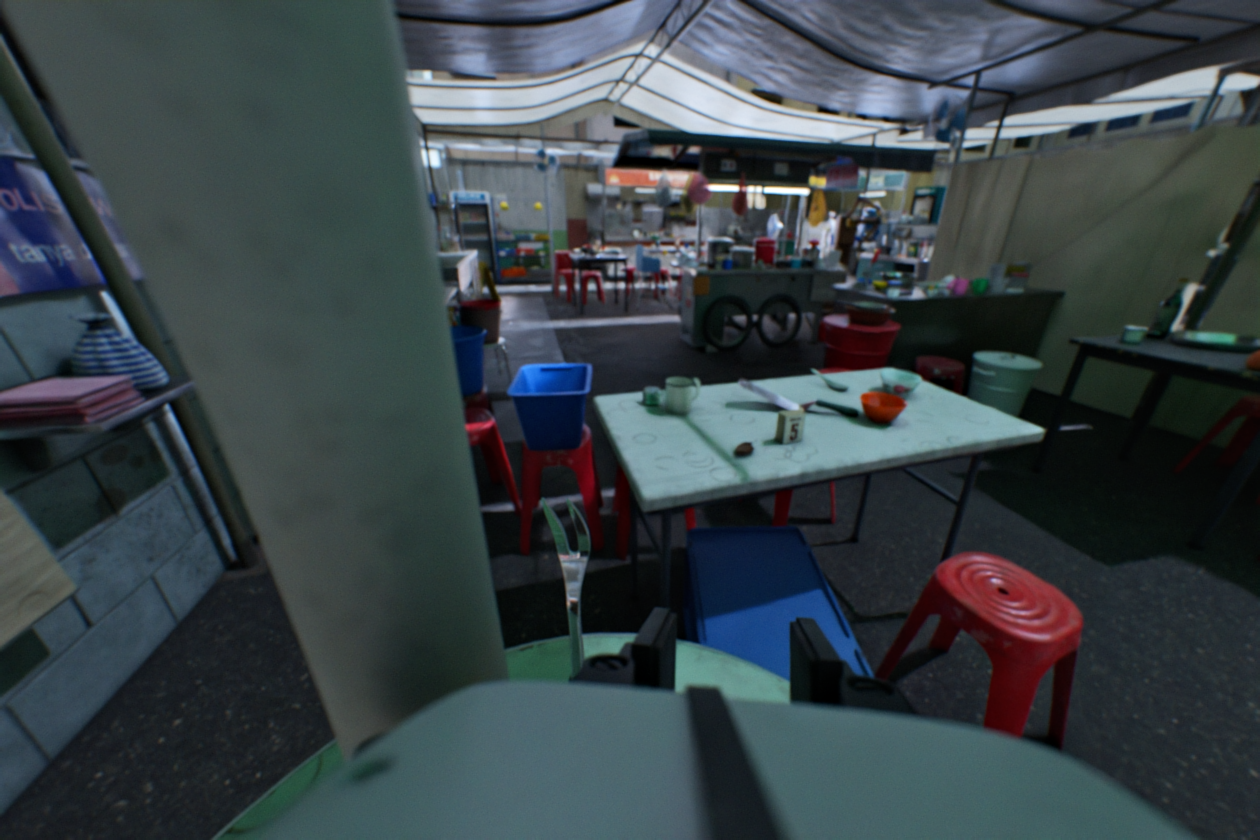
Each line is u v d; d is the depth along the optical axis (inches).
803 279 191.24
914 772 2.03
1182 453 113.00
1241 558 78.78
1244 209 111.25
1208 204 113.23
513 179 415.84
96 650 52.30
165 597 60.51
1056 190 140.89
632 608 65.30
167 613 60.63
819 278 190.45
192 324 2.46
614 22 155.13
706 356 182.66
